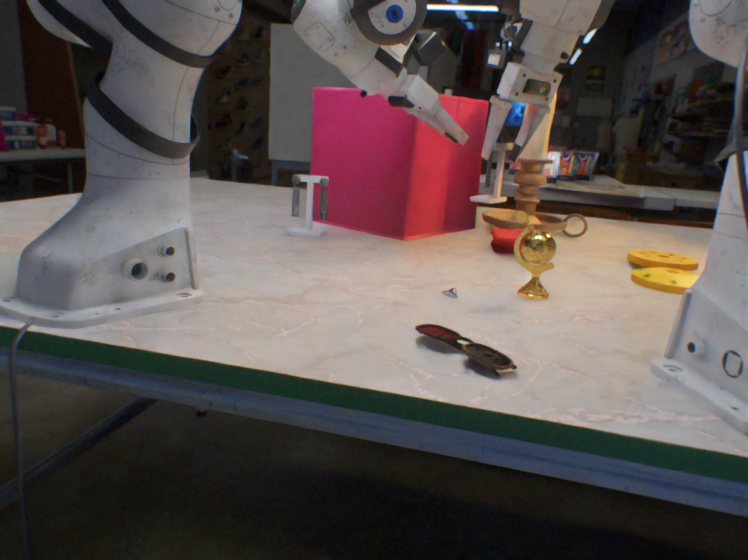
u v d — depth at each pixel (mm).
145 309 636
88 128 643
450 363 564
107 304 626
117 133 631
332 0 856
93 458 1816
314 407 528
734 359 510
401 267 929
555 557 1529
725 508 457
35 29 4203
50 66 4243
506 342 631
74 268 598
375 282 831
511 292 829
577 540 1599
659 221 1789
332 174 1225
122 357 555
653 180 8676
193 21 584
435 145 1146
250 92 9045
